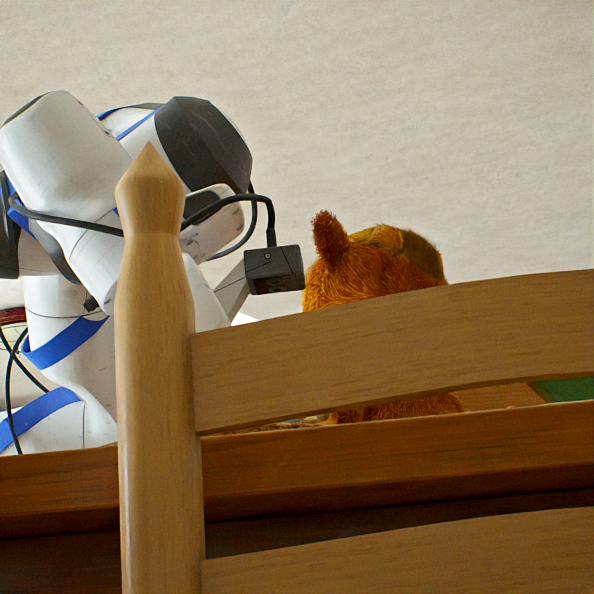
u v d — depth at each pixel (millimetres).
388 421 716
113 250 1128
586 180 5080
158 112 1258
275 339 666
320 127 4545
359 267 1263
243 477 718
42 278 1719
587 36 4082
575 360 633
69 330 1735
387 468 709
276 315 6306
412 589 619
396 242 1278
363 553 629
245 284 1145
